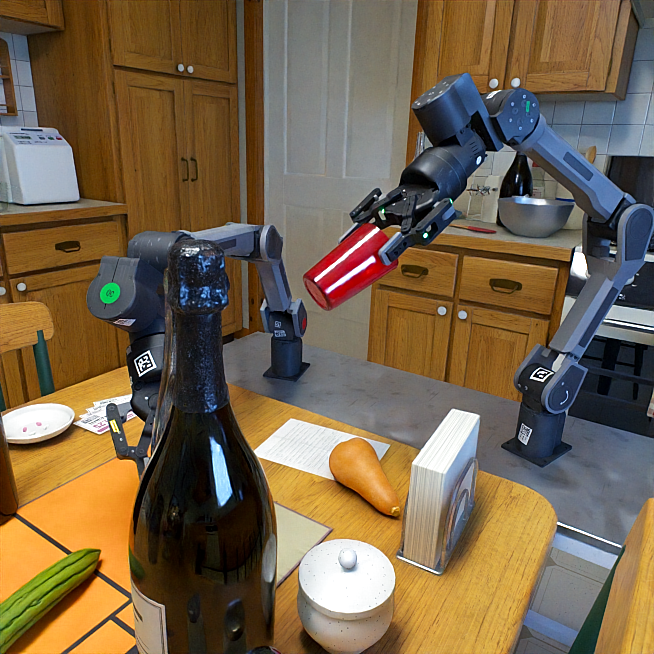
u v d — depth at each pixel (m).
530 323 1.769
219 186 2.869
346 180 2.800
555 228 1.771
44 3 2.188
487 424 1.016
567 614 1.456
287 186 3.015
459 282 1.890
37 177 2.169
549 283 1.704
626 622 0.340
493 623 0.528
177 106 2.535
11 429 0.827
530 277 1.732
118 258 0.584
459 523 0.661
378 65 2.553
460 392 1.146
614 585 0.455
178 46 2.473
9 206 2.154
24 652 0.480
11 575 0.563
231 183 2.946
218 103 2.749
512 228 1.818
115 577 0.565
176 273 0.348
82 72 2.304
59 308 2.203
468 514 0.678
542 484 0.839
